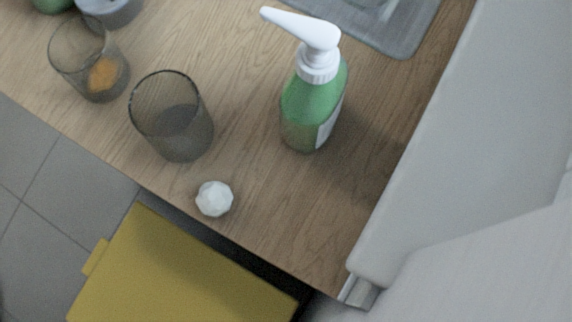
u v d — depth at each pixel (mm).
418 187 362
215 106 537
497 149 369
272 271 1374
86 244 1392
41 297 1351
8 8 576
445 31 559
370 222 360
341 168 520
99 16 526
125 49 555
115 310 850
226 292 859
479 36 393
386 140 527
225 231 504
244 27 560
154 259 873
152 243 880
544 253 133
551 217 141
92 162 1452
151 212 894
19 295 1351
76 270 1373
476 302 168
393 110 535
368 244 352
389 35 555
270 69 547
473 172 364
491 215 356
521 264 146
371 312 358
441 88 382
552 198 359
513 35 393
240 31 559
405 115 534
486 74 384
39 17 570
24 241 1392
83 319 845
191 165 521
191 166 521
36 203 1421
